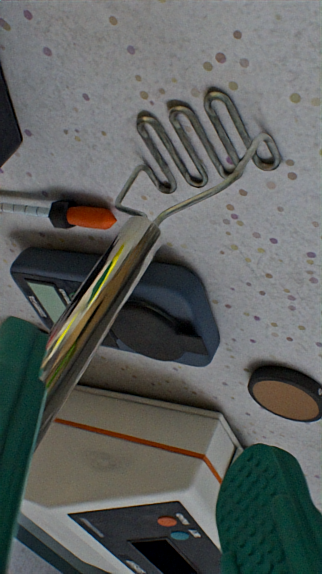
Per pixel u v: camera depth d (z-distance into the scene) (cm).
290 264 36.9
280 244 35.9
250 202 34.3
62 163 39.2
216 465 55.8
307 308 39.5
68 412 64.9
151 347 44.8
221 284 41.7
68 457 60.1
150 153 34.8
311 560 11.7
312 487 62.2
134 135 34.3
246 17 25.9
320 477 59.4
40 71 33.7
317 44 25.4
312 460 57.2
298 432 54.0
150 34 28.7
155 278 40.9
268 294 40.2
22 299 58.2
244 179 33.1
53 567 103.9
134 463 56.2
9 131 37.1
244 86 28.6
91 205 41.3
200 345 41.5
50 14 30.4
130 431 59.2
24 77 34.7
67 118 35.7
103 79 32.1
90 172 38.6
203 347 41.6
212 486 55.2
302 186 31.7
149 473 54.6
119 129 34.5
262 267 38.3
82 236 44.9
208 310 43.4
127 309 42.2
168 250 41.4
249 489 14.9
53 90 34.4
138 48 29.6
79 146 37.2
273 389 47.5
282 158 30.9
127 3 27.9
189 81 29.8
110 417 61.7
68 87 33.7
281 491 13.6
